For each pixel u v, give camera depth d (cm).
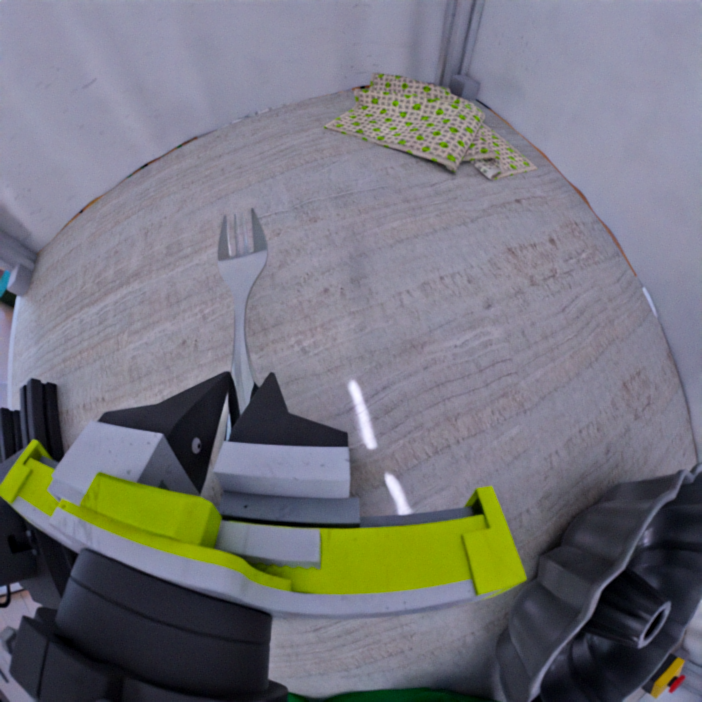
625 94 10.6
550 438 18.1
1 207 15.3
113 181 27.9
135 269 23.7
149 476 6.2
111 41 9.6
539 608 9.7
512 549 5.3
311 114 29.8
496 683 11.1
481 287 21.6
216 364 20.6
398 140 26.2
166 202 26.2
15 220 19.2
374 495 17.7
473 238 23.0
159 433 7.2
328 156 26.6
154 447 6.7
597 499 16.1
